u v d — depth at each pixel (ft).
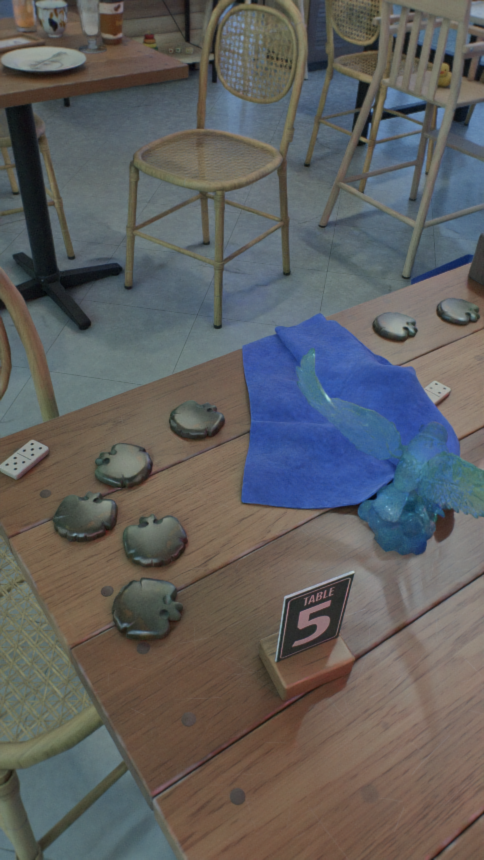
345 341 2.749
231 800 1.516
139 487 2.204
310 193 9.933
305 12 13.682
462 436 2.446
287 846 1.453
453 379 2.690
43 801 3.768
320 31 14.027
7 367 3.246
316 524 2.115
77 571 1.955
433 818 1.504
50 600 1.881
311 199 9.780
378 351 2.813
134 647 1.784
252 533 2.081
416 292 3.175
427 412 2.395
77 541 2.028
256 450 2.339
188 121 12.030
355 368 2.544
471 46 6.782
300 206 9.592
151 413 2.475
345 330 2.835
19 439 2.350
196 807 1.504
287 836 1.468
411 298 3.134
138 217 9.155
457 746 1.623
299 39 6.514
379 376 2.465
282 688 1.657
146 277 7.997
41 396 3.360
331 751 1.604
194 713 1.660
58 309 7.426
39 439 2.354
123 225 8.965
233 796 1.522
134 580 1.911
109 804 3.768
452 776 1.572
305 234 8.959
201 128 7.493
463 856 1.452
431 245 8.855
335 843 1.461
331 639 1.739
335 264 8.390
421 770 1.579
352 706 1.687
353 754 1.601
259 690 1.709
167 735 1.618
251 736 1.623
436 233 9.117
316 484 2.231
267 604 1.896
